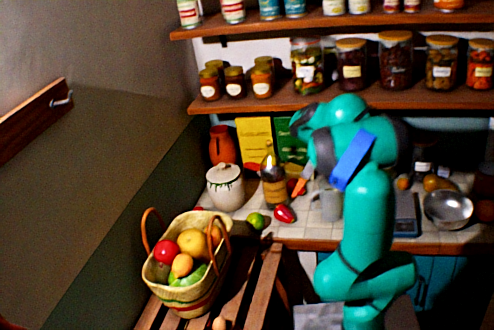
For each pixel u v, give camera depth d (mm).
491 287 1420
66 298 959
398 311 1211
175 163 1566
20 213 824
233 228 1574
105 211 1134
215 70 1543
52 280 915
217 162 1802
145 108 1345
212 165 1945
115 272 1174
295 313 1281
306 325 1234
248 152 1776
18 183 819
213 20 1476
